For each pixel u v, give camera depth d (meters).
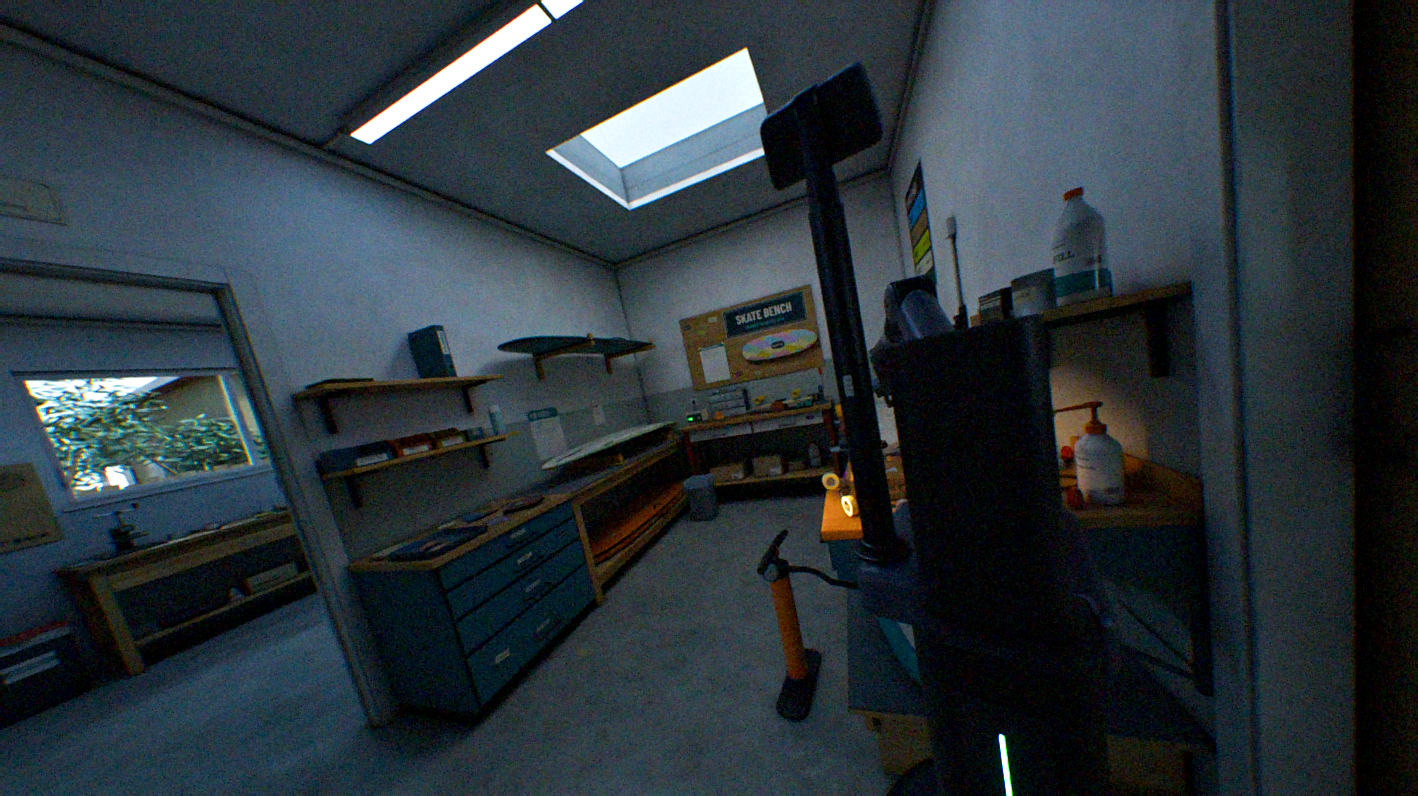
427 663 1.601
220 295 1.475
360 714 1.800
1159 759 0.868
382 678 1.711
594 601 2.325
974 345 0.331
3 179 1.091
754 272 3.659
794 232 3.482
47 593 2.665
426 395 2.091
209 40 1.279
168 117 1.395
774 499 3.612
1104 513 0.775
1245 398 0.617
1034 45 1.007
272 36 1.305
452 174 2.177
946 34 1.563
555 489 2.393
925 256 2.470
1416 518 0.551
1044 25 0.954
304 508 1.569
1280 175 0.558
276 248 1.614
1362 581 0.625
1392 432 0.561
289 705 1.980
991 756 0.385
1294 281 0.573
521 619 1.801
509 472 2.505
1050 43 0.943
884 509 0.554
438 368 2.005
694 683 1.573
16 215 1.101
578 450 2.727
